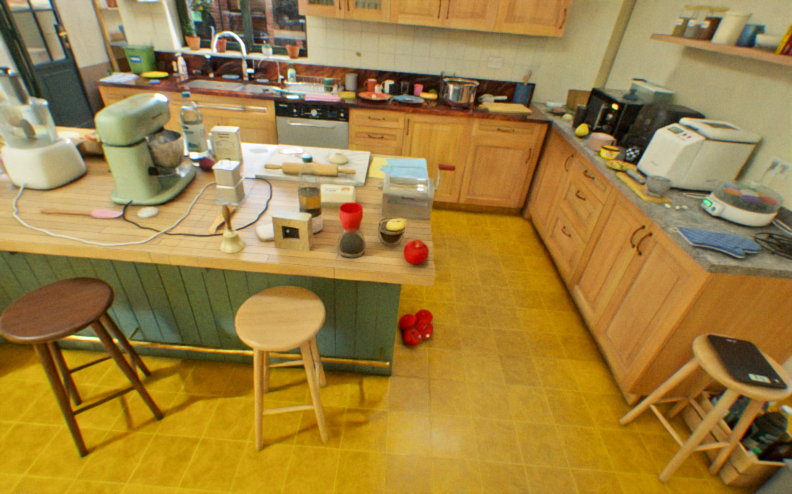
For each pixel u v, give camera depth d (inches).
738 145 71.74
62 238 48.91
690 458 67.06
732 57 81.90
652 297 68.04
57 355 59.06
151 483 57.67
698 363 58.41
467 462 63.68
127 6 125.30
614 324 78.53
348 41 128.15
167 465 59.93
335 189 60.39
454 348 84.09
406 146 123.84
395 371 77.87
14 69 143.51
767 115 72.98
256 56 132.47
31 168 56.61
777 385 51.42
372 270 48.04
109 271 64.54
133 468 59.22
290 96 118.05
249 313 53.79
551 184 116.05
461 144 122.65
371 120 119.75
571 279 98.39
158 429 64.53
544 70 130.79
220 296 66.65
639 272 72.62
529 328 90.94
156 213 55.02
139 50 129.78
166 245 49.28
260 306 55.15
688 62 94.49
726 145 71.84
